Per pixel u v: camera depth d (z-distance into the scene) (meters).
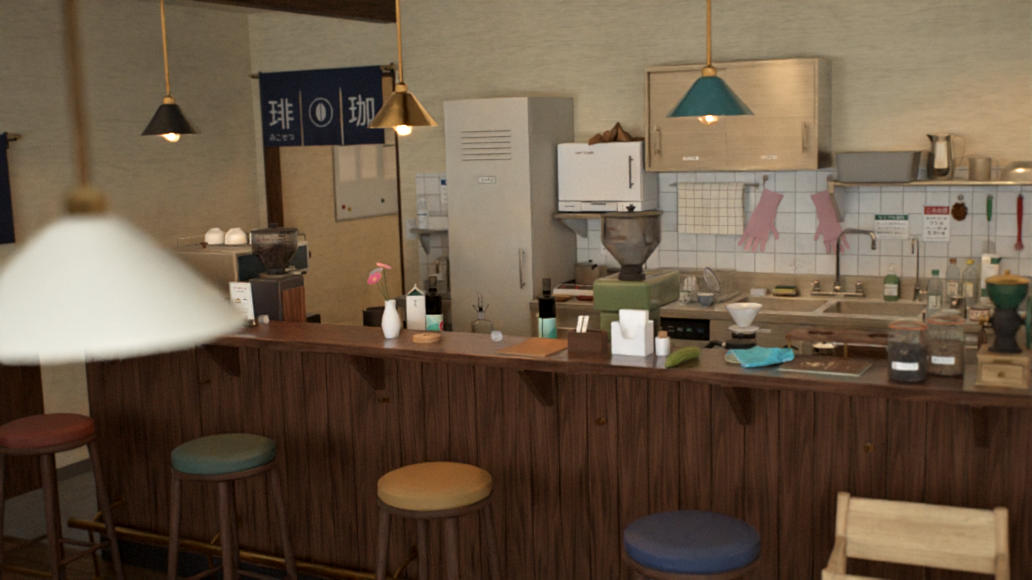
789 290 5.433
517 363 3.297
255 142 6.948
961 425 2.991
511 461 3.654
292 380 4.030
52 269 1.011
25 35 5.440
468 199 5.689
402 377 3.807
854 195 5.326
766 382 2.957
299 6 5.559
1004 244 5.054
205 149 6.563
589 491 3.537
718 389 3.292
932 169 4.978
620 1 5.736
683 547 2.583
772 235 5.534
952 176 4.967
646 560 2.600
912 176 4.993
